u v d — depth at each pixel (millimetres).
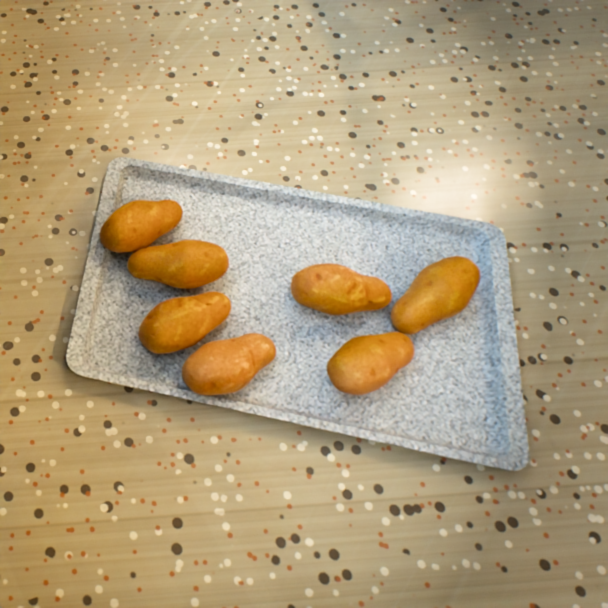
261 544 630
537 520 636
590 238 778
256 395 694
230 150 845
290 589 612
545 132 851
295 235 783
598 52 913
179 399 696
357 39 931
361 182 819
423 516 640
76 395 700
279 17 953
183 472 662
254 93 888
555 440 671
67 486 657
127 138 856
